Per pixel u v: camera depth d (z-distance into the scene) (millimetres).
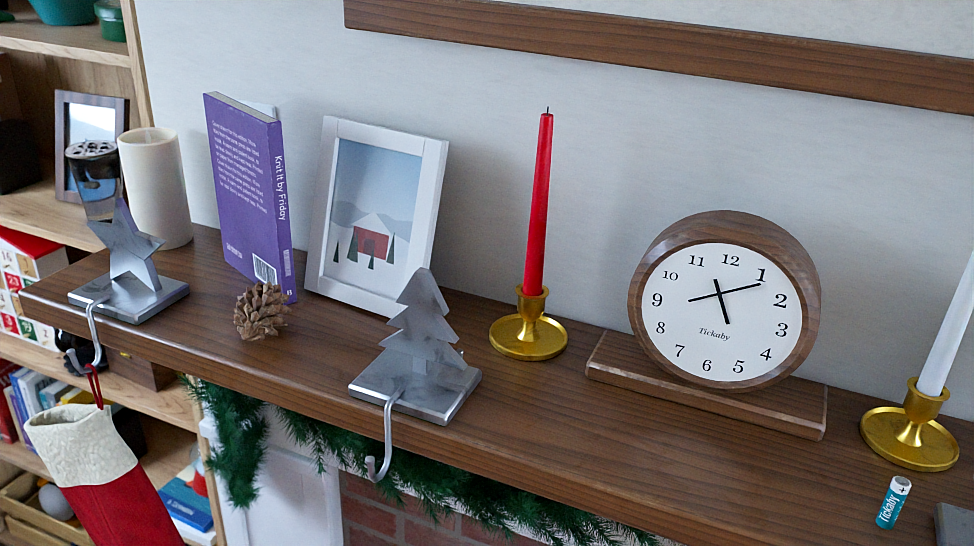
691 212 792
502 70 809
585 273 875
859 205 721
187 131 1030
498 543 1120
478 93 831
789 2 660
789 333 690
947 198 686
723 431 733
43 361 1586
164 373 1517
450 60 828
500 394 769
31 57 1584
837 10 647
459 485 918
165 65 995
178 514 1630
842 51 645
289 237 869
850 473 687
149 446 1874
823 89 664
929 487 674
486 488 966
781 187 743
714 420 747
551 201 853
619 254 847
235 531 1337
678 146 767
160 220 994
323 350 824
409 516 1180
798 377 780
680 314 727
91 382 876
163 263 982
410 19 795
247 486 1150
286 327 861
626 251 842
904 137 679
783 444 719
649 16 713
